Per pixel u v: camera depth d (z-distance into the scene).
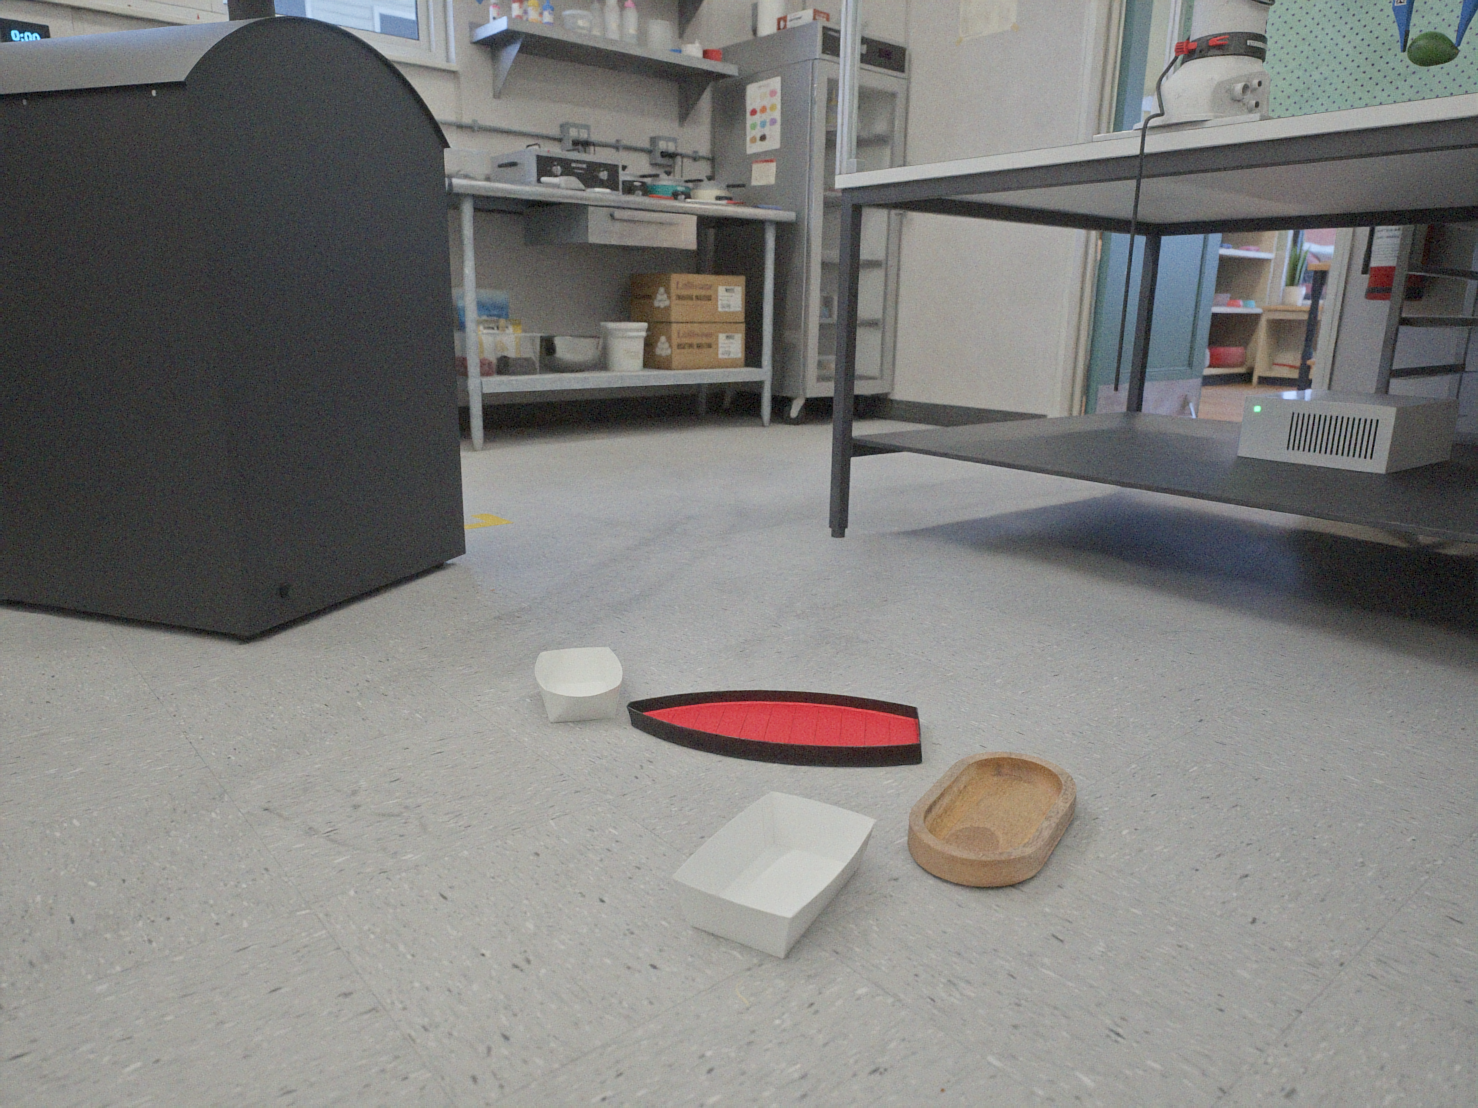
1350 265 3.193
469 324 3.423
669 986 0.773
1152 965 0.808
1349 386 3.247
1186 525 2.492
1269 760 1.183
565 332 4.302
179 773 1.107
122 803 1.039
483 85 3.859
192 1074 0.678
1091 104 3.777
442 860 0.943
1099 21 3.706
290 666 1.435
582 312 4.336
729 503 2.676
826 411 5.059
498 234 4.019
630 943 0.825
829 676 1.430
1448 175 1.776
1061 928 0.854
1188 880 0.930
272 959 0.797
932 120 4.317
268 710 1.280
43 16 2.970
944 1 4.182
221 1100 0.656
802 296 4.266
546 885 0.905
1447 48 1.808
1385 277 2.979
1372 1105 0.668
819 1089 0.674
